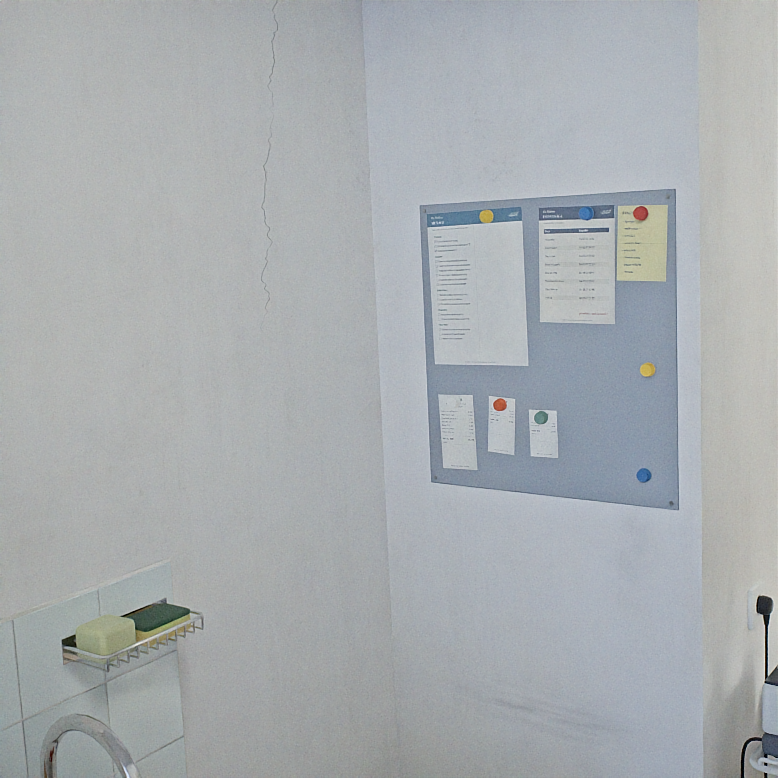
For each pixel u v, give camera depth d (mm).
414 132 2099
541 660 2097
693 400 1846
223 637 1879
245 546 1916
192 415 1796
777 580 2278
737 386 2001
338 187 2091
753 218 2038
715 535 1932
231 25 1833
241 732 1927
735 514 2022
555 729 2100
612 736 2028
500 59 1969
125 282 1667
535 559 2073
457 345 2101
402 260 2157
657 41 1797
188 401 1787
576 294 1939
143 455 1711
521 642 2118
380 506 2251
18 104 1498
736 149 1939
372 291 2197
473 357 2084
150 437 1722
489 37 1976
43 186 1537
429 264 2113
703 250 1819
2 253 1486
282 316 1972
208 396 1825
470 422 2109
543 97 1930
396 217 2151
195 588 1818
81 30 1580
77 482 1607
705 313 1840
